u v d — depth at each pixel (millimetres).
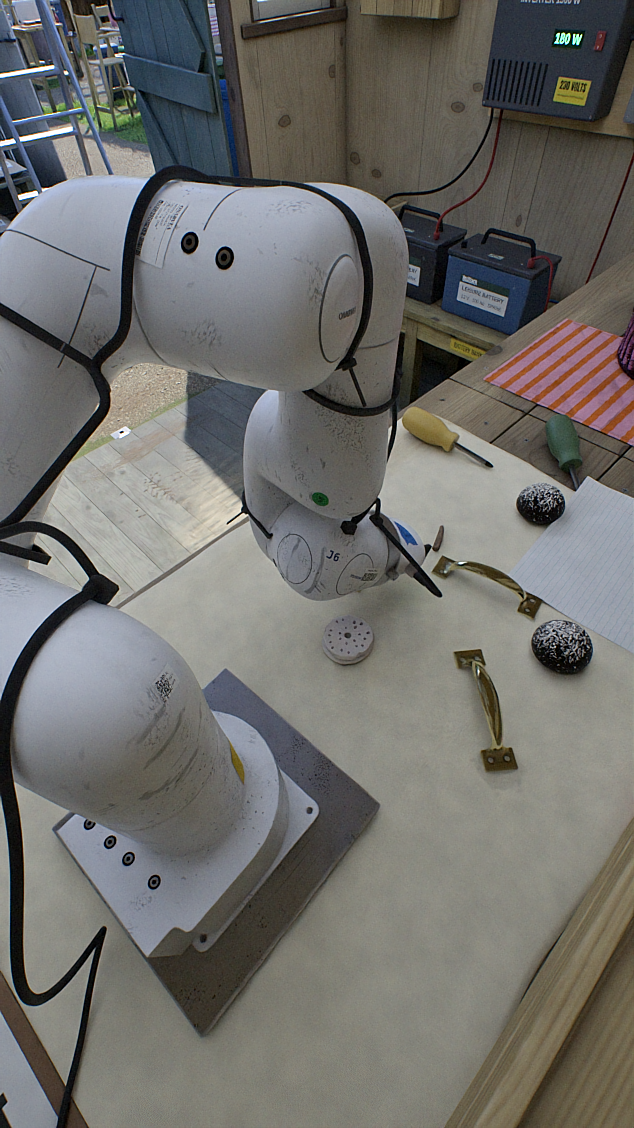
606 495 621
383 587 555
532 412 734
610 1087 205
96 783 182
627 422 707
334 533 406
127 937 373
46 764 175
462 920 370
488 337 1744
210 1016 333
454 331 1800
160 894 311
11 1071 329
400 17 1710
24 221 222
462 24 1599
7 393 230
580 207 1662
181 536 1833
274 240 190
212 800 274
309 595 424
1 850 412
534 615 521
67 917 382
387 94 1888
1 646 181
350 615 515
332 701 478
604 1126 199
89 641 184
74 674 175
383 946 363
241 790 324
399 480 658
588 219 1666
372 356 294
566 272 1809
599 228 1659
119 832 254
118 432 2223
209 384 2438
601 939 220
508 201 1807
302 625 530
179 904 308
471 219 1938
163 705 191
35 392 239
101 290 222
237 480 2003
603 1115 201
